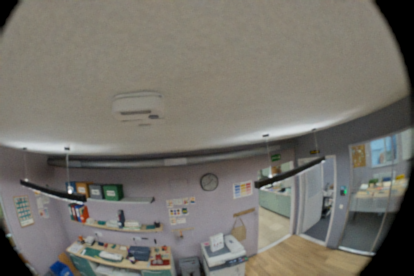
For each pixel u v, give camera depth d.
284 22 0.093
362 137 1.000
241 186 2.338
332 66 0.148
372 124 0.786
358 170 2.278
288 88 0.252
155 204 2.016
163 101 0.261
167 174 2.179
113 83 0.179
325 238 1.369
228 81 0.221
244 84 0.234
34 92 0.114
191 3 0.081
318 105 0.384
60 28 0.057
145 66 0.159
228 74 0.200
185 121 0.444
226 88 0.247
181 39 0.124
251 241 2.076
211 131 0.669
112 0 0.060
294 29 0.099
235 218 2.169
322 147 1.920
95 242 1.477
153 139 0.730
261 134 1.067
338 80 0.191
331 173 2.908
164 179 2.150
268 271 1.307
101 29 0.084
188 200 2.130
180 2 0.079
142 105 0.220
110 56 0.124
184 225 2.001
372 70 0.101
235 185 2.324
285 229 2.603
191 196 2.155
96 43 0.098
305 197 2.306
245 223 2.168
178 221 2.003
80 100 0.199
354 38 0.065
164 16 0.091
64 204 1.573
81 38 0.083
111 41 0.104
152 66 0.162
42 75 0.096
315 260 0.950
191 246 1.902
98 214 1.738
